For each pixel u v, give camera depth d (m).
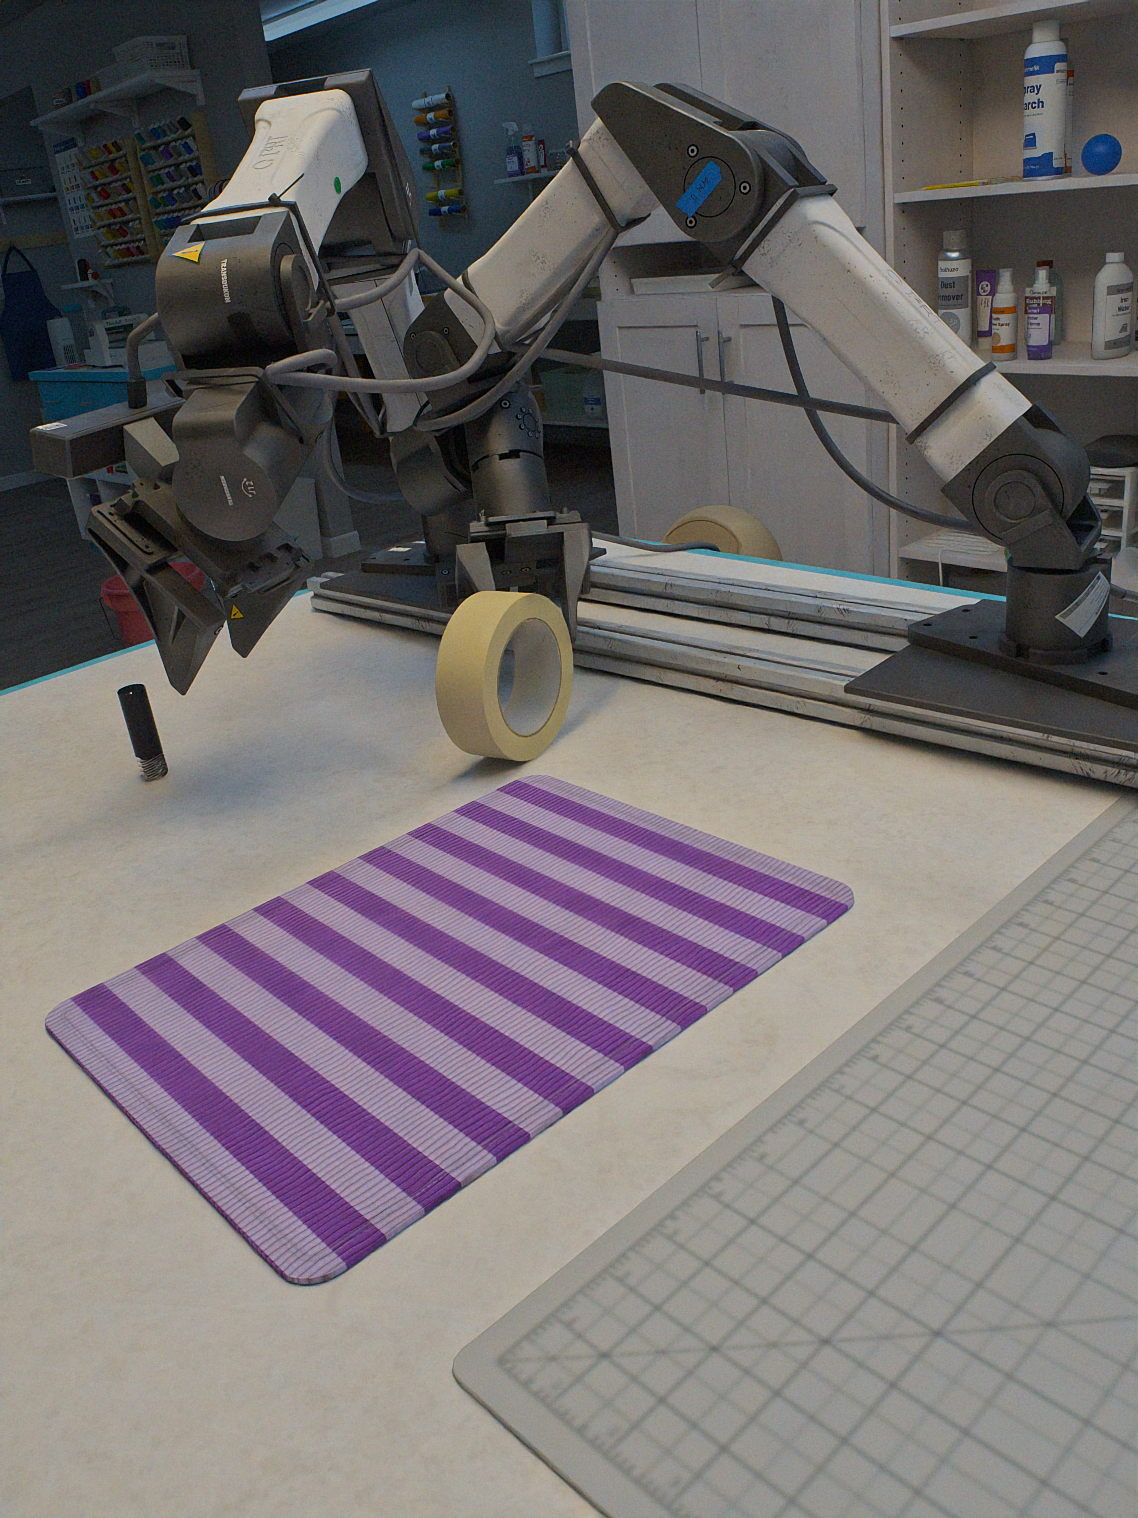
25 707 1.060
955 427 0.727
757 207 0.723
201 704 1.012
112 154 5.206
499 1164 0.483
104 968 0.651
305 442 0.683
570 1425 0.370
